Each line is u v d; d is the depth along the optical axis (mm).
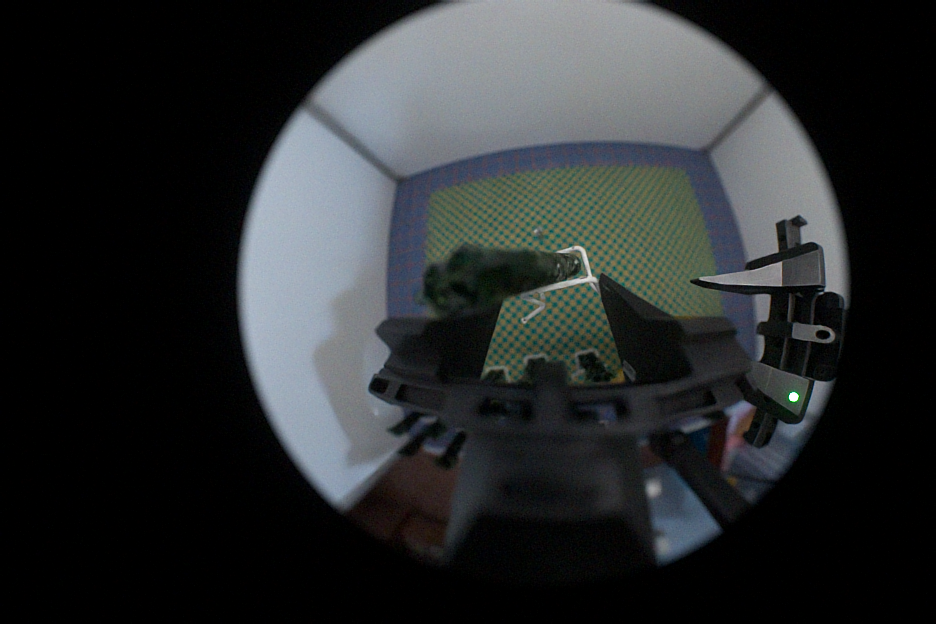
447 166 490
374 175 394
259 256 128
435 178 488
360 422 276
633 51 199
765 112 208
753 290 80
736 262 415
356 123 251
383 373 62
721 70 182
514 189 466
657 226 437
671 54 187
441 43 163
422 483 1198
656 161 459
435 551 734
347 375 284
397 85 212
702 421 374
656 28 143
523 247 447
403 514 1002
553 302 430
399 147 374
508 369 418
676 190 445
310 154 193
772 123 206
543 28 167
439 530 955
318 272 250
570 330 421
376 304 414
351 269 339
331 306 277
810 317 51
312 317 229
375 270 420
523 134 434
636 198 447
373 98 215
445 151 441
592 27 162
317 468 138
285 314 174
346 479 179
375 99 220
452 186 479
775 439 342
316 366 217
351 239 338
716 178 446
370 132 292
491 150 478
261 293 132
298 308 201
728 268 415
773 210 293
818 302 50
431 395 59
